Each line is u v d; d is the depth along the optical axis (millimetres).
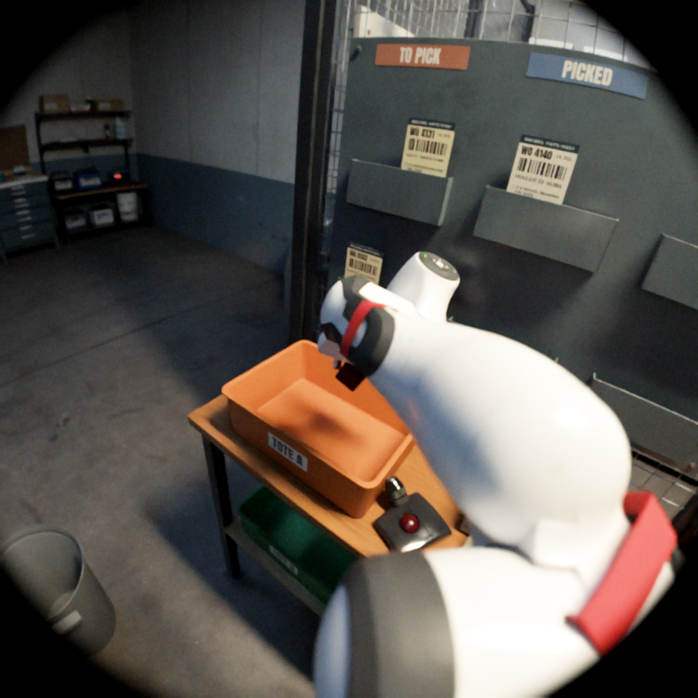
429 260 503
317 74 783
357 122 773
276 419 921
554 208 593
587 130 536
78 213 4346
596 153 542
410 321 304
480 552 165
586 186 570
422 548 650
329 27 726
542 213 608
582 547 149
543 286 675
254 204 3918
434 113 672
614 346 633
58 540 1047
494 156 640
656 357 593
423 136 689
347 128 792
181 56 3742
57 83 3735
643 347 602
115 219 4873
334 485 700
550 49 517
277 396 993
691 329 542
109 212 4684
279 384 986
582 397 166
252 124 3520
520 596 133
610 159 533
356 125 777
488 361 209
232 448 831
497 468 160
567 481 149
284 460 778
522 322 725
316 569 1053
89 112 4009
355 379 718
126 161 4880
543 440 154
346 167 832
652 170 501
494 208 654
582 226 577
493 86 593
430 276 489
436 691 106
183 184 4555
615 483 153
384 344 298
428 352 265
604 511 154
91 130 4353
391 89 701
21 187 3450
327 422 931
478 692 107
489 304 753
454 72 621
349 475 649
